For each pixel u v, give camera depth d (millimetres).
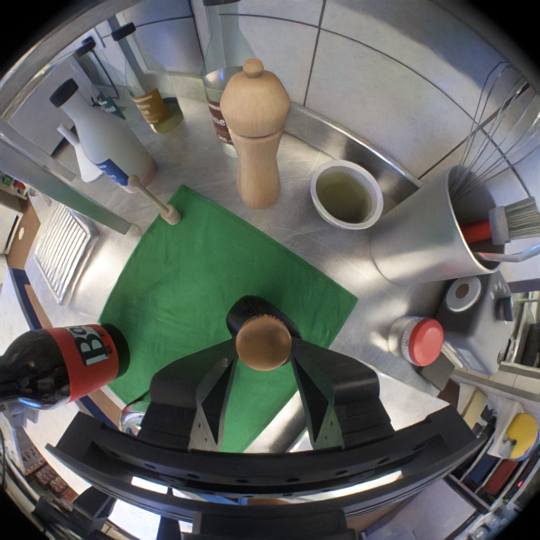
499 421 448
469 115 93
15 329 222
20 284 264
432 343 190
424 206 146
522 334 609
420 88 109
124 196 263
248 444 230
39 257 228
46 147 275
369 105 172
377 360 247
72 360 129
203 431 62
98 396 1038
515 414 372
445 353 225
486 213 135
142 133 277
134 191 257
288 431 235
